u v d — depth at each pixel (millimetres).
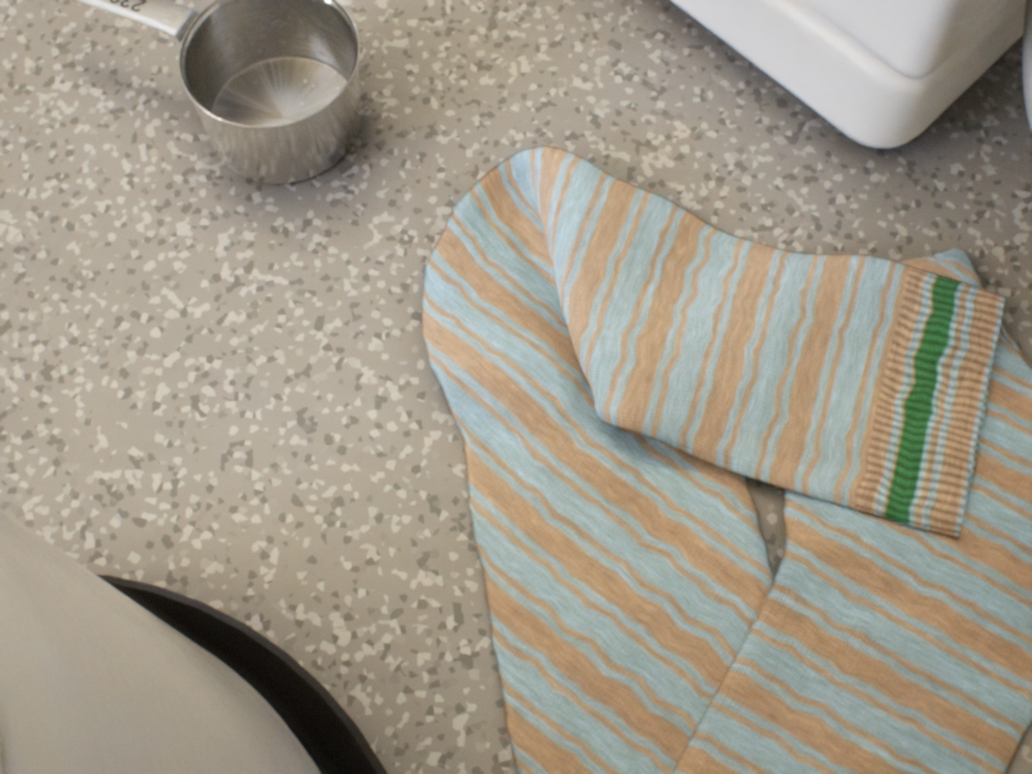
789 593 352
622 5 432
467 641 352
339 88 418
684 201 403
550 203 387
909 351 377
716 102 417
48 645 160
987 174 408
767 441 366
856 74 381
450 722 343
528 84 420
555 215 386
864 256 386
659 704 343
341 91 380
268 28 410
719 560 358
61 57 424
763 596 354
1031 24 381
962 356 375
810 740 338
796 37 389
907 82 375
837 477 363
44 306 389
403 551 361
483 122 414
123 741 171
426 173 407
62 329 387
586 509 363
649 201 391
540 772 336
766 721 339
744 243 395
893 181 407
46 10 432
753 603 354
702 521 362
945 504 359
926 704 343
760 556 358
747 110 416
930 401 371
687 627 351
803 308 377
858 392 372
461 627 353
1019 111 417
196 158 409
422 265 395
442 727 343
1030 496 362
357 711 344
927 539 358
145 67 423
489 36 427
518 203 398
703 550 359
